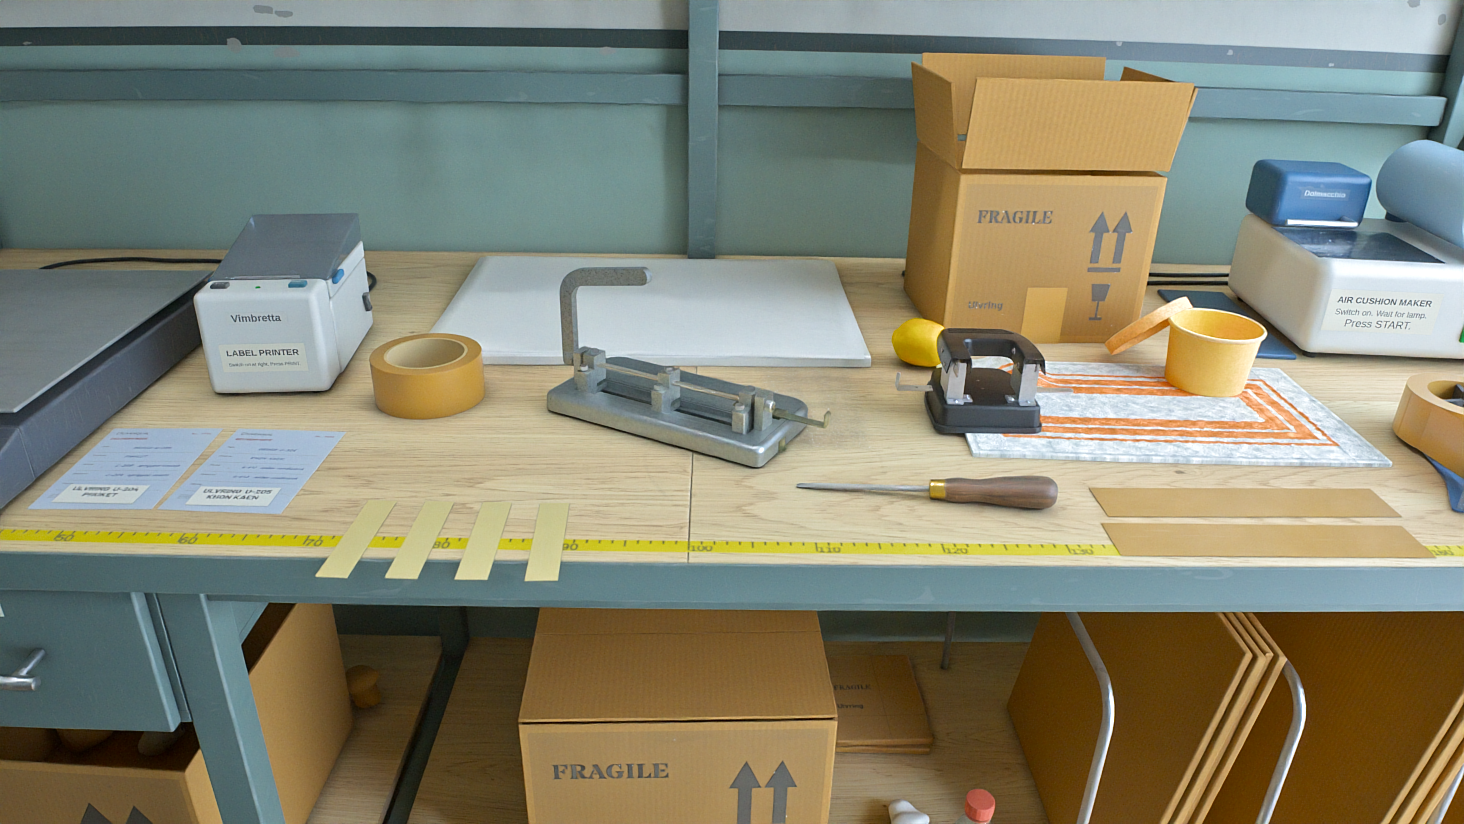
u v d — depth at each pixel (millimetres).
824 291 1303
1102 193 1111
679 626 1264
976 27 1356
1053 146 1079
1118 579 771
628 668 1190
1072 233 1130
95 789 1075
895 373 1097
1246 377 1045
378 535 787
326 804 1402
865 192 1452
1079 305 1168
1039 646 1521
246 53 1360
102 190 1439
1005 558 775
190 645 833
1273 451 936
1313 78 1385
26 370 891
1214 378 1034
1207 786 1101
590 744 1128
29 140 1406
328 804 1402
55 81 1340
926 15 1350
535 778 1147
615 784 1156
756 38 1360
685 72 1378
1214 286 1399
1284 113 1374
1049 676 1470
